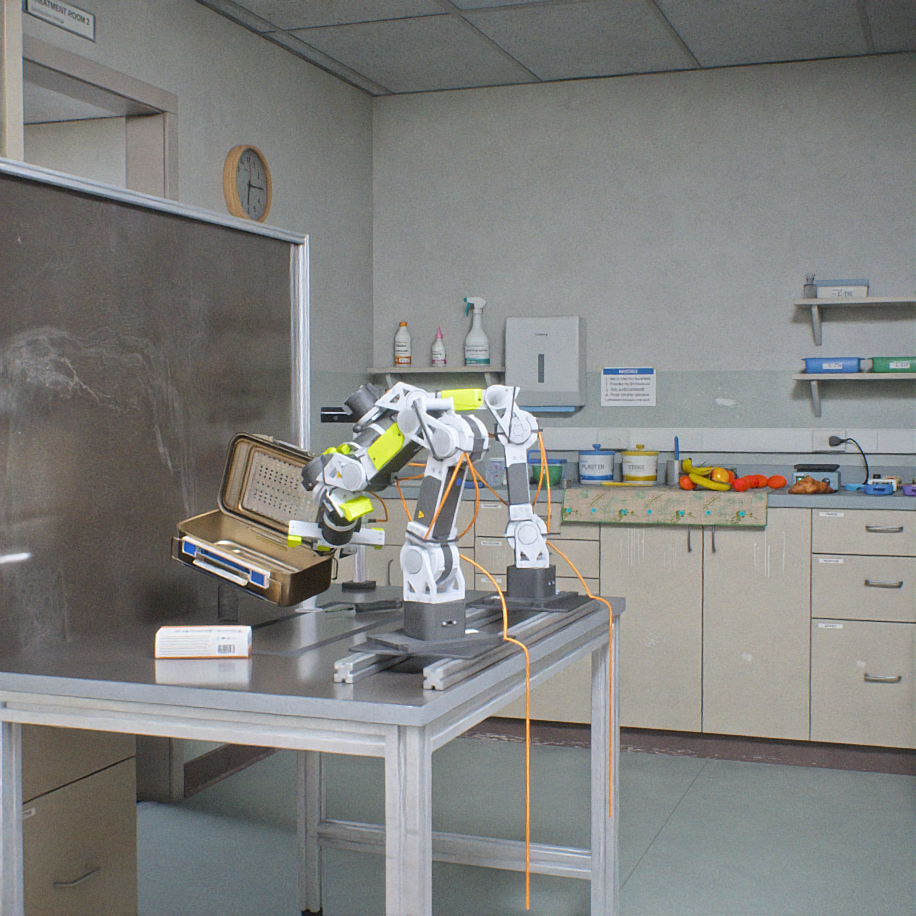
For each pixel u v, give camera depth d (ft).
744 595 14.915
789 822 12.937
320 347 16.749
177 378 8.926
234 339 9.601
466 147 17.770
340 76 17.047
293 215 16.020
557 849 9.883
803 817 13.095
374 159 18.200
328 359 16.969
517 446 8.619
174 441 8.902
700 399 16.882
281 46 15.629
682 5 14.108
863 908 10.716
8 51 9.436
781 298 16.519
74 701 6.889
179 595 8.979
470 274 17.812
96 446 8.117
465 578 15.973
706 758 15.295
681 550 15.126
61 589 7.823
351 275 17.594
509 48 15.788
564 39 15.405
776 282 16.532
